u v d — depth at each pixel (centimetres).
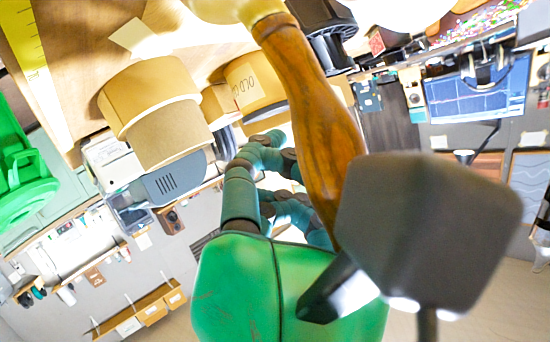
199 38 11.9
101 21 6.7
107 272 228.5
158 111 15.9
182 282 263.5
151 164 19.3
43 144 128.3
